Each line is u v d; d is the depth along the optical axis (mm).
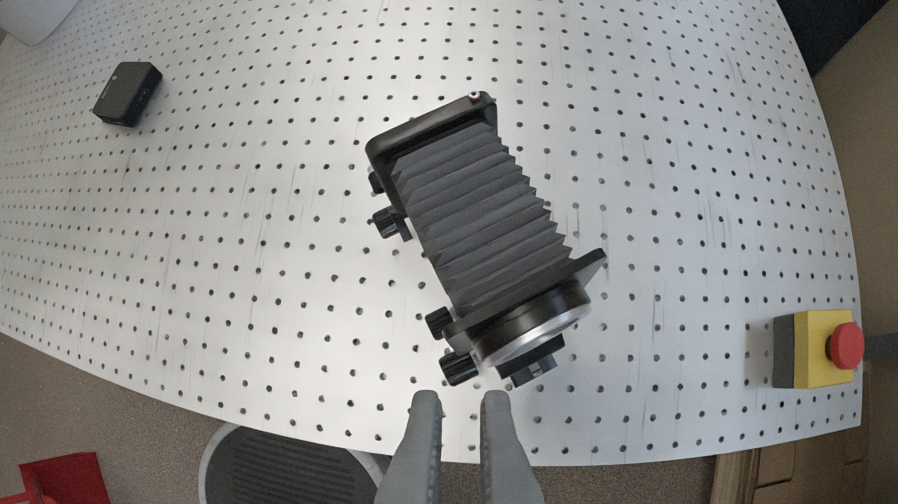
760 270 323
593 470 975
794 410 283
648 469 960
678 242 343
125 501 980
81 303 353
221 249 358
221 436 804
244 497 764
